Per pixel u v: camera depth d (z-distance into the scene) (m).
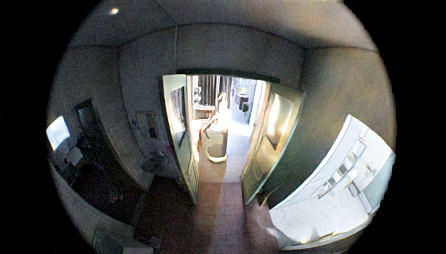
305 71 0.872
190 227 1.142
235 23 0.662
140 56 0.771
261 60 0.906
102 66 0.474
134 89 0.981
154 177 1.920
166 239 0.828
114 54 0.583
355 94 0.277
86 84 0.324
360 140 0.597
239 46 0.831
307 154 0.917
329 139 0.616
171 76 0.593
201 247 0.836
